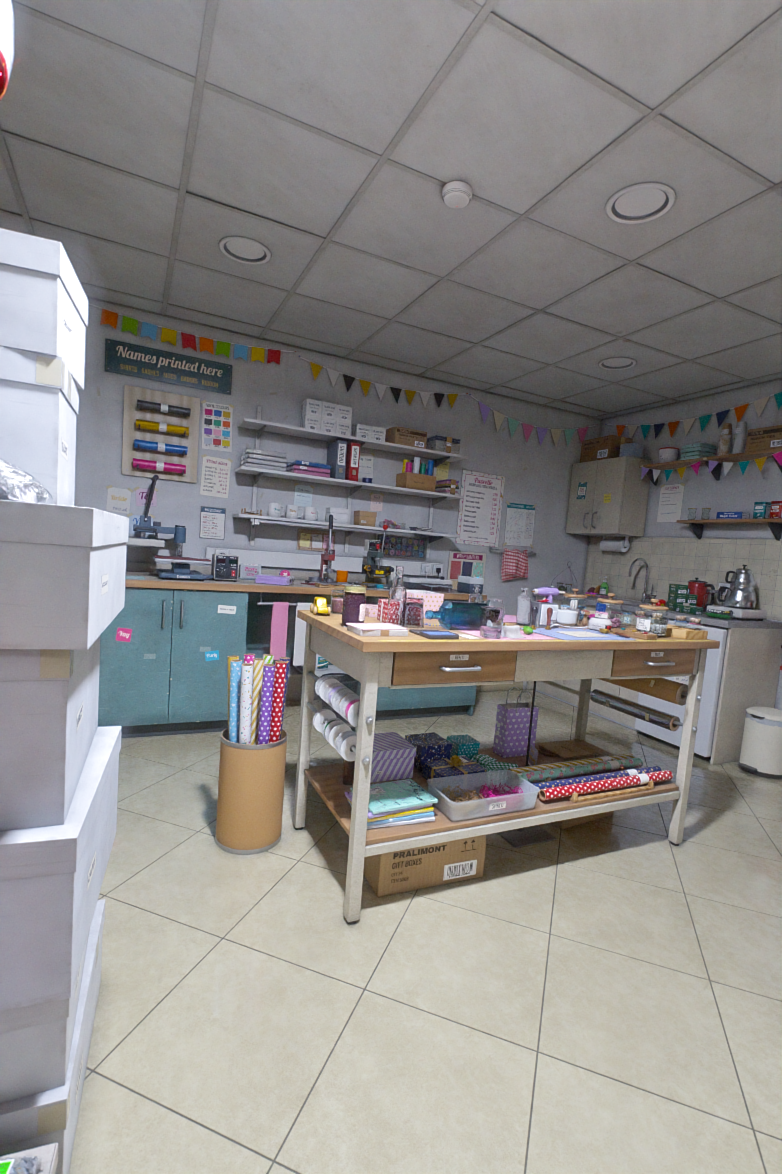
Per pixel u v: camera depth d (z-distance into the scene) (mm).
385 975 1523
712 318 2883
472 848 1992
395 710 3826
